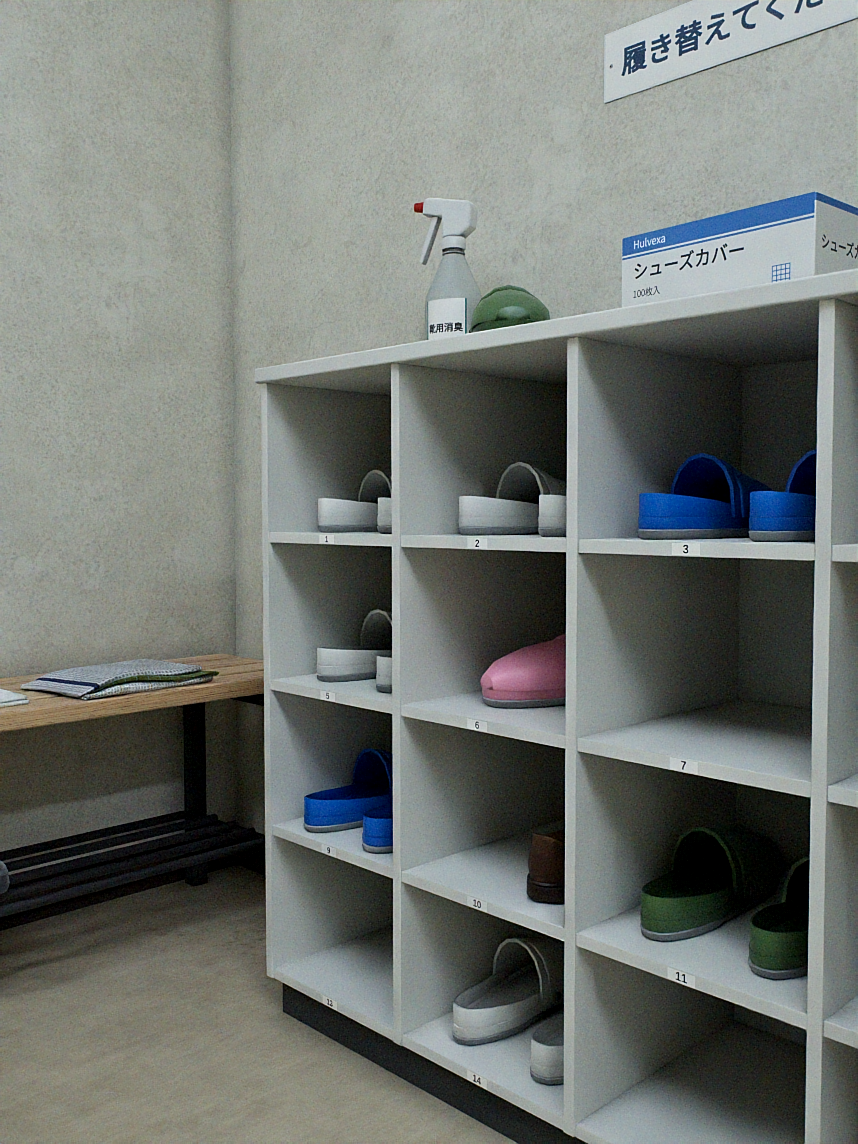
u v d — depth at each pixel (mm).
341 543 1333
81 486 1861
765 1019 1292
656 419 1157
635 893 1161
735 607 1290
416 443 1267
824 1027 899
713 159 1313
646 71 1374
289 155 1921
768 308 911
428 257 1510
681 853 1185
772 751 1014
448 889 1219
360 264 1793
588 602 1082
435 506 1294
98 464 1882
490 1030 1261
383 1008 1353
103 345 1881
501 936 1409
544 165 1503
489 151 1576
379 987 1413
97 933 1771
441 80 1641
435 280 1480
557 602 1467
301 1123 1220
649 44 1370
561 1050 1169
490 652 1373
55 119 1805
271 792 1460
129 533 1929
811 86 1220
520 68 1528
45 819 1836
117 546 1913
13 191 1759
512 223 1549
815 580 888
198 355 2017
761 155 1267
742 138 1284
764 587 1272
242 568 2075
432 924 1316
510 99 1543
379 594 1588
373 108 1755
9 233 1757
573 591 1071
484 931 1384
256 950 1701
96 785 1901
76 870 1875
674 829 1211
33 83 1776
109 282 1884
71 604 1856
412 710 1251
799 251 1054
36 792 1823
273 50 1943
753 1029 1297
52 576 1830
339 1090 1289
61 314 1824
